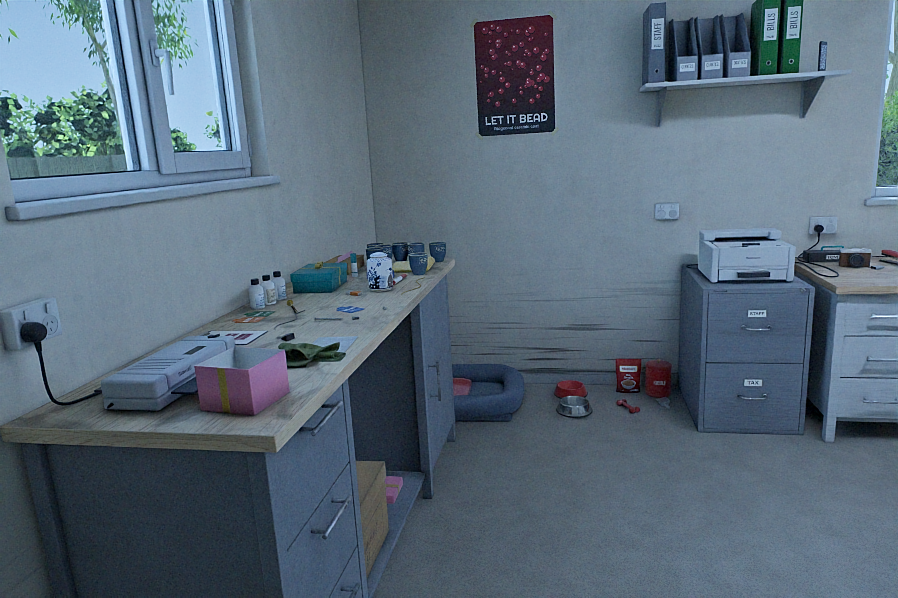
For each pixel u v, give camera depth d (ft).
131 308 5.637
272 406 4.382
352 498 5.616
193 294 6.557
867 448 9.450
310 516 4.756
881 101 10.724
